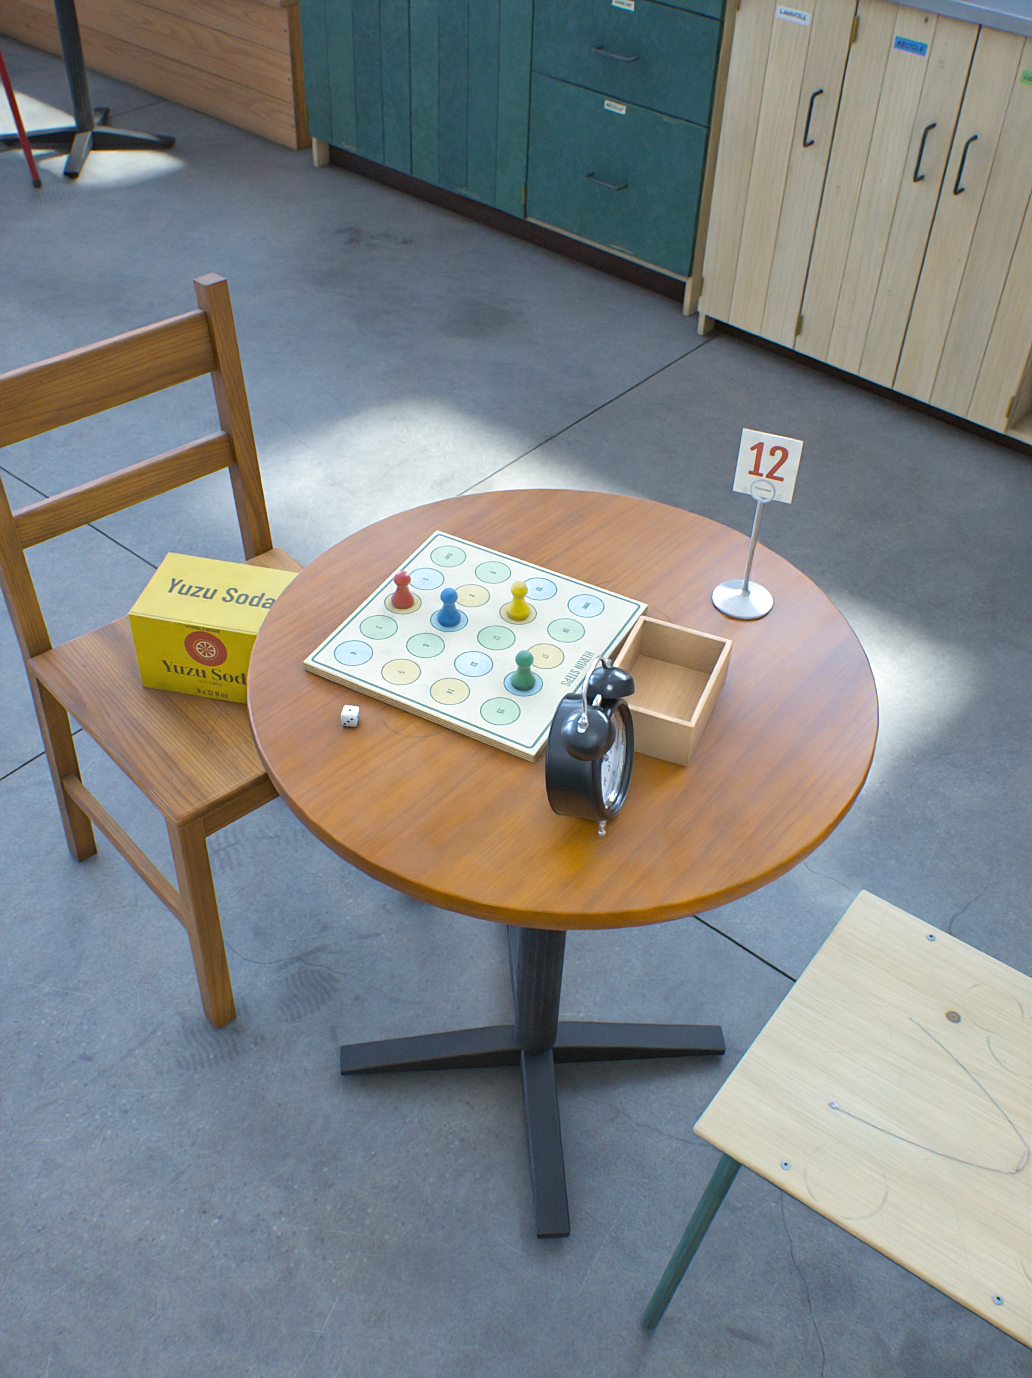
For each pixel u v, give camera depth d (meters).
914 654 2.629
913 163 2.924
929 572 2.825
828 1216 1.314
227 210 4.005
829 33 2.900
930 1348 1.661
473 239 3.921
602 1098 1.897
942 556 2.868
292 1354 1.628
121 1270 1.694
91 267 3.704
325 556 1.570
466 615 1.482
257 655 1.439
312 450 3.077
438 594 1.507
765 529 2.916
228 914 2.108
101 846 2.199
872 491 3.039
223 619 1.729
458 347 3.450
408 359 3.396
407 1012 1.989
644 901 1.215
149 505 2.897
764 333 3.391
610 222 3.605
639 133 3.408
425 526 1.620
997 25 2.653
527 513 1.648
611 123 3.447
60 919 2.089
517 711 1.373
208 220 3.950
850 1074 1.427
